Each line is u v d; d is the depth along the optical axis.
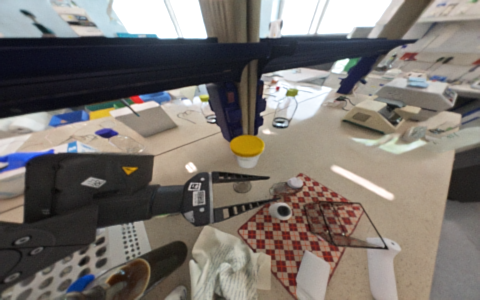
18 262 0.062
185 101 0.885
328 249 0.259
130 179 0.113
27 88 0.117
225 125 0.415
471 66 1.275
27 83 0.111
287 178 0.394
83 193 0.088
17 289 0.170
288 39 0.322
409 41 0.558
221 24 0.211
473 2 1.016
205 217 0.137
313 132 0.587
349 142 0.530
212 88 0.302
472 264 0.806
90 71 0.100
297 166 0.431
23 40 0.132
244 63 0.225
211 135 0.572
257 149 0.317
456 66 1.332
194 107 0.807
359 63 0.801
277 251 0.257
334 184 0.377
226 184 0.379
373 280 0.222
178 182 0.385
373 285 0.218
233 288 0.192
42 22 1.857
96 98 0.161
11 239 0.059
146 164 0.126
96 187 0.094
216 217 0.143
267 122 0.659
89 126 0.635
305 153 0.480
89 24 1.799
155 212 0.125
